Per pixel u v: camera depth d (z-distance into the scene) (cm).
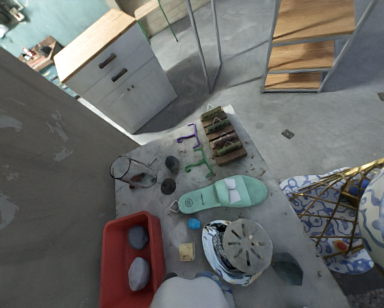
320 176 77.5
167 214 44.4
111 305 34.4
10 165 33.4
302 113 119.6
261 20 180.9
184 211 41.0
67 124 51.7
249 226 32.2
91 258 41.7
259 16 185.1
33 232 32.6
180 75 190.0
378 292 72.6
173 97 173.2
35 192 35.7
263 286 31.3
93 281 39.9
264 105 133.6
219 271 32.0
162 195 47.4
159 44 239.1
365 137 99.4
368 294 73.4
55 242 35.5
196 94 167.2
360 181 51.8
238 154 40.8
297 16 98.3
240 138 46.4
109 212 53.7
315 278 29.3
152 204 47.3
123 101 142.4
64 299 33.0
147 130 170.0
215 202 39.4
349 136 102.6
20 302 27.2
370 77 113.4
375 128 99.5
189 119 156.0
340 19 86.2
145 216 41.7
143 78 138.6
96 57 108.9
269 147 117.4
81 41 127.3
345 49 89.8
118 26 112.4
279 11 106.0
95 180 53.5
